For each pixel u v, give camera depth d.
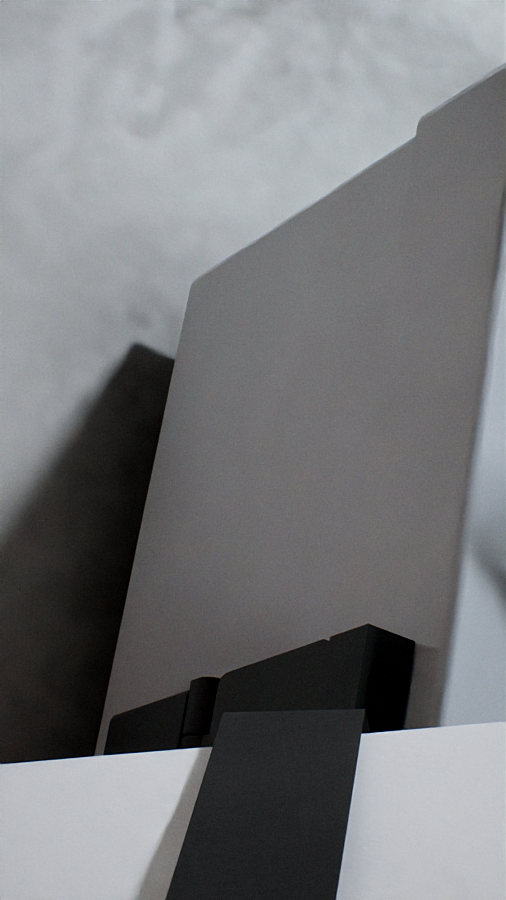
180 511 0.339
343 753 0.116
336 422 0.304
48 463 0.356
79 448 0.360
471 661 0.258
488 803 0.112
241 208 0.392
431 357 0.285
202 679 0.289
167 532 0.340
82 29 0.384
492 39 0.441
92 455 0.361
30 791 0.118
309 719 0.121
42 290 0.364
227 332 0.348
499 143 0.289
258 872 0.103
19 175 0.368
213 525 0.327
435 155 0.304
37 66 0.376
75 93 0.379
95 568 0.355
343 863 0.107
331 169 0.407
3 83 0.371
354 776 0.113
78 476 0.358
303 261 0.333
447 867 0.106
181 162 0.388
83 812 0.115
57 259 0.368
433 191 0.301
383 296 0.306
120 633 0.342
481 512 0.265
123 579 0.358
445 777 0.115
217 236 0.388
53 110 0.376
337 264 0.322
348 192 0.328
